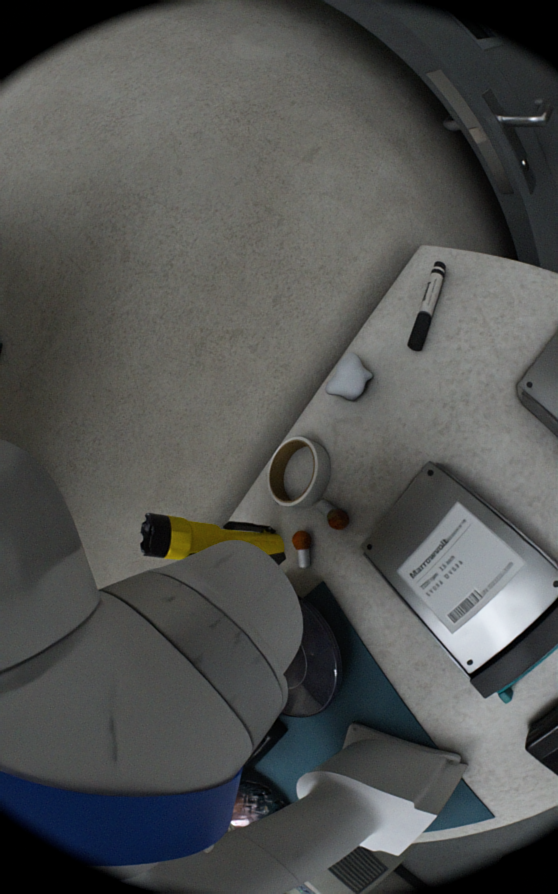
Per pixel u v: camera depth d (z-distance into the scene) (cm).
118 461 32.7
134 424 31.1
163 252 21.3
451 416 23.0
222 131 14.2
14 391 20.6
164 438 34.2
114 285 21.0
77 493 31.9
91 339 23.0
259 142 16.4
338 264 29.9
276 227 24.2
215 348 30.4
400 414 27.4
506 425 18.8
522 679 10.4
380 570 21.6
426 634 18.5
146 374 28.4
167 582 7.2
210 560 9.8
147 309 24.2
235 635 6.2
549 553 13.4
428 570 18.4
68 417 26.1
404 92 12.1
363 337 34.1
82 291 19.6
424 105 13.9
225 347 30.9
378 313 33.1
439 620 16.2
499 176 15.1
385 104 14.1
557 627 9.3
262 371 35.0
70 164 9.8
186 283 24.5
